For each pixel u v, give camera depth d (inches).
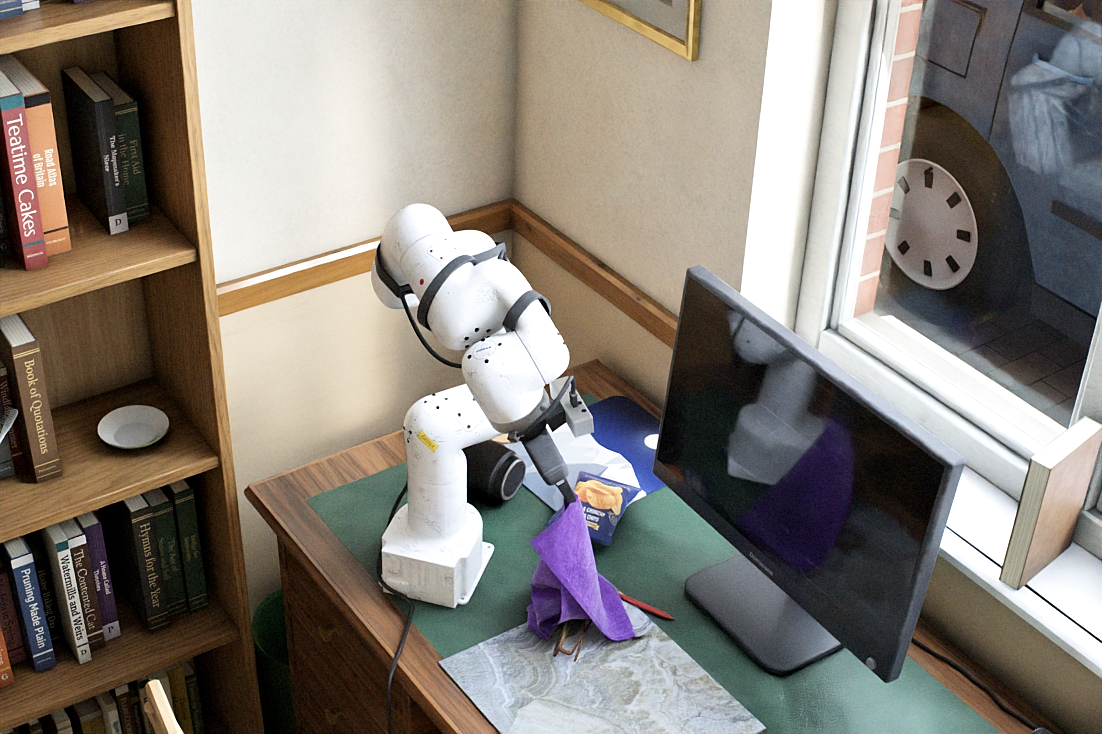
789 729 76.22
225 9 88.22
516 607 83.04
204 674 108.41
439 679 78.34
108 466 88.35
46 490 86.24
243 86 91.38
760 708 77.38
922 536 69.99
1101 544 78.22
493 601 83.37
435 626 81.56
